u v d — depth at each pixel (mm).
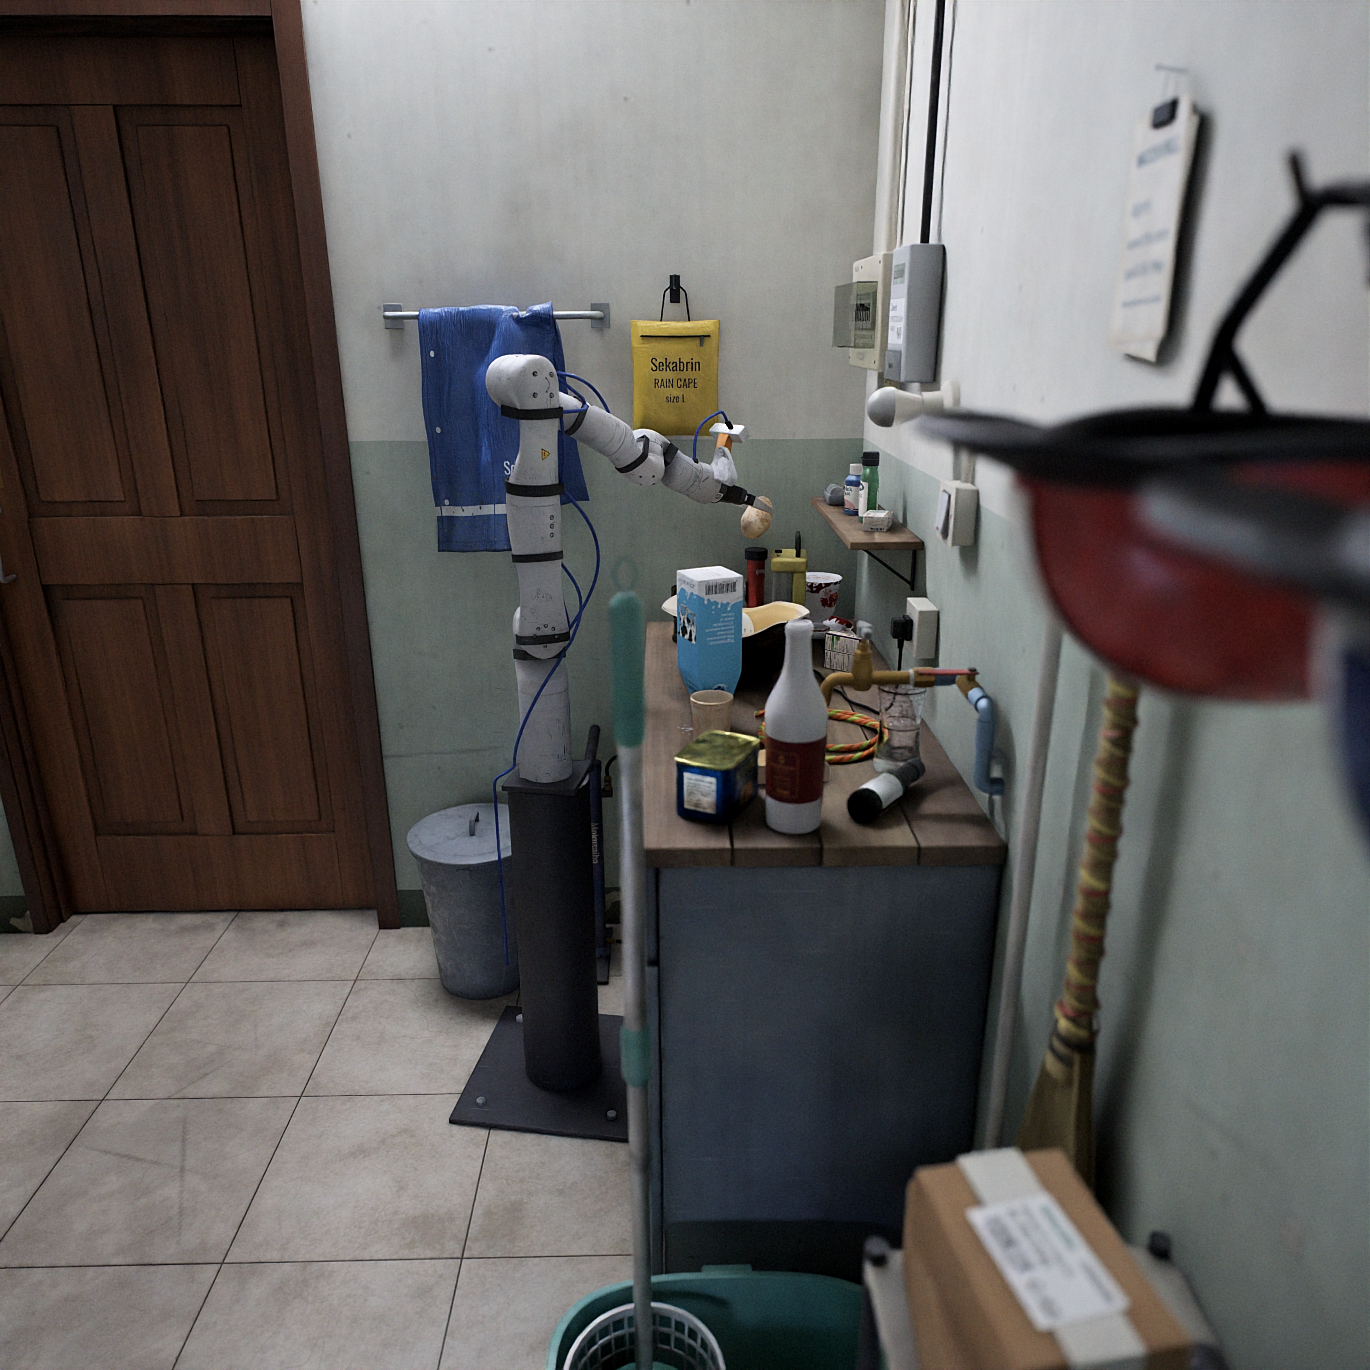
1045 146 1205
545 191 2148
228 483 2417
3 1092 2135
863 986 1437
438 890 2314
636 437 1941
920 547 1783
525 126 2108
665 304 2226
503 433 2192
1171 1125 925
